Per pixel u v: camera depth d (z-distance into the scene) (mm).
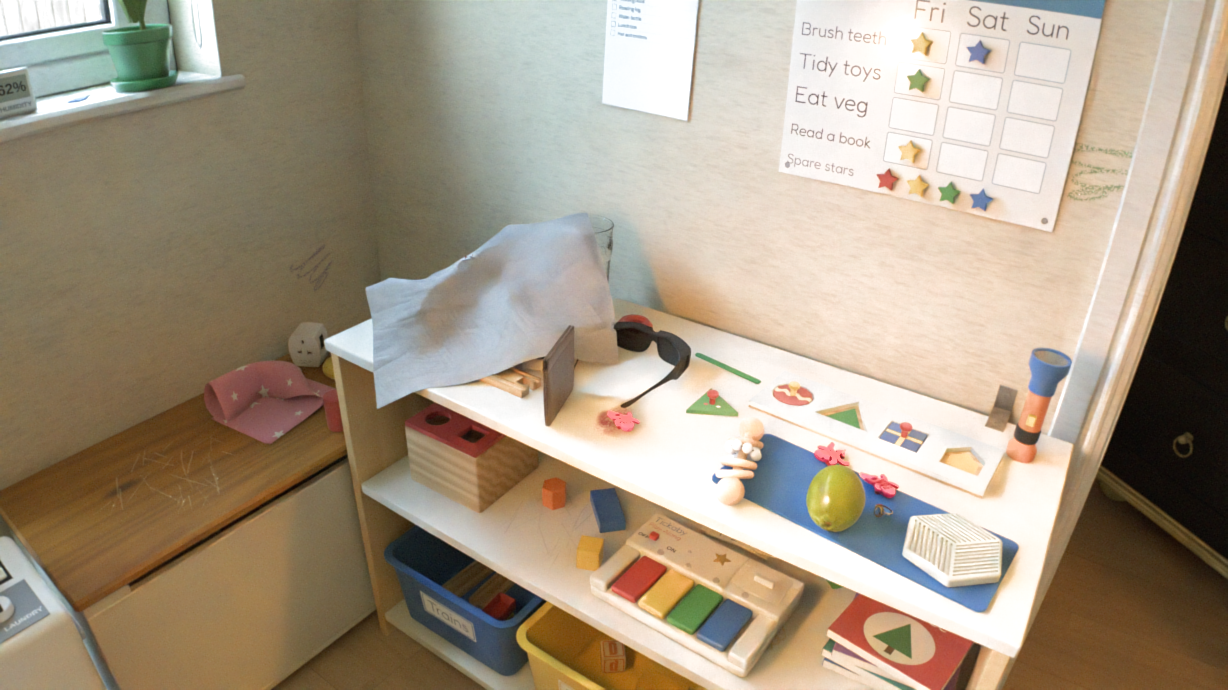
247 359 1451
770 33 994
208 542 1075
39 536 993
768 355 1114
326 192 1495
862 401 990
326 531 1260
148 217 1206
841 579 735
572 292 1109
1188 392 1509
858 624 931
